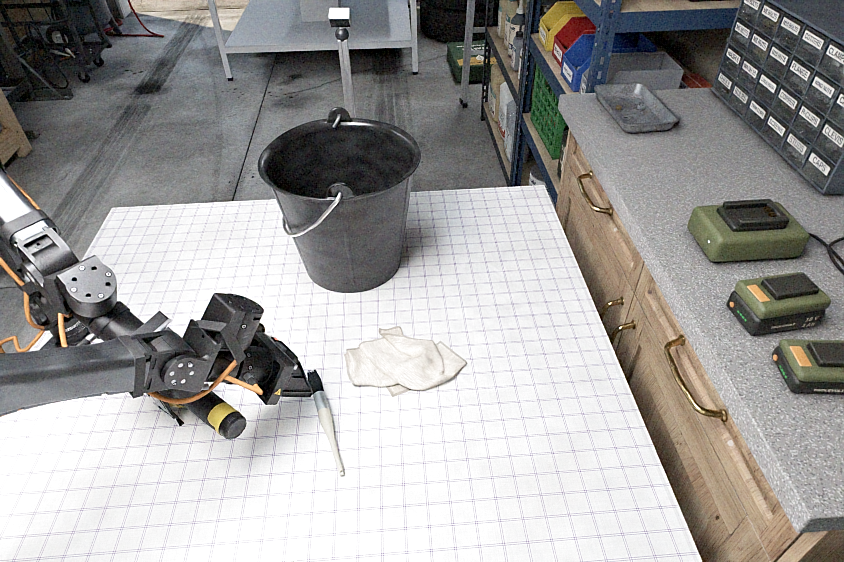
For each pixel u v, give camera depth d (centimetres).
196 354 75.0
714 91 150.3
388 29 389.4
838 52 108.5
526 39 222.0
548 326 112.3
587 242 151.1
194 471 90.0
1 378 58.3
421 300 118.1
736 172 122.3
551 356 106.6
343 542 81.5
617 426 95.2
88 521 84.2
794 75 122.5
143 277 124.4
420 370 101.7
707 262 100.5
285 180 117.7
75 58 383.0
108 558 80.2
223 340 77.3
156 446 93.4
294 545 81.3
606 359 105.9
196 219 140.2
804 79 120.4
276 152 114.1
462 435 94.3
